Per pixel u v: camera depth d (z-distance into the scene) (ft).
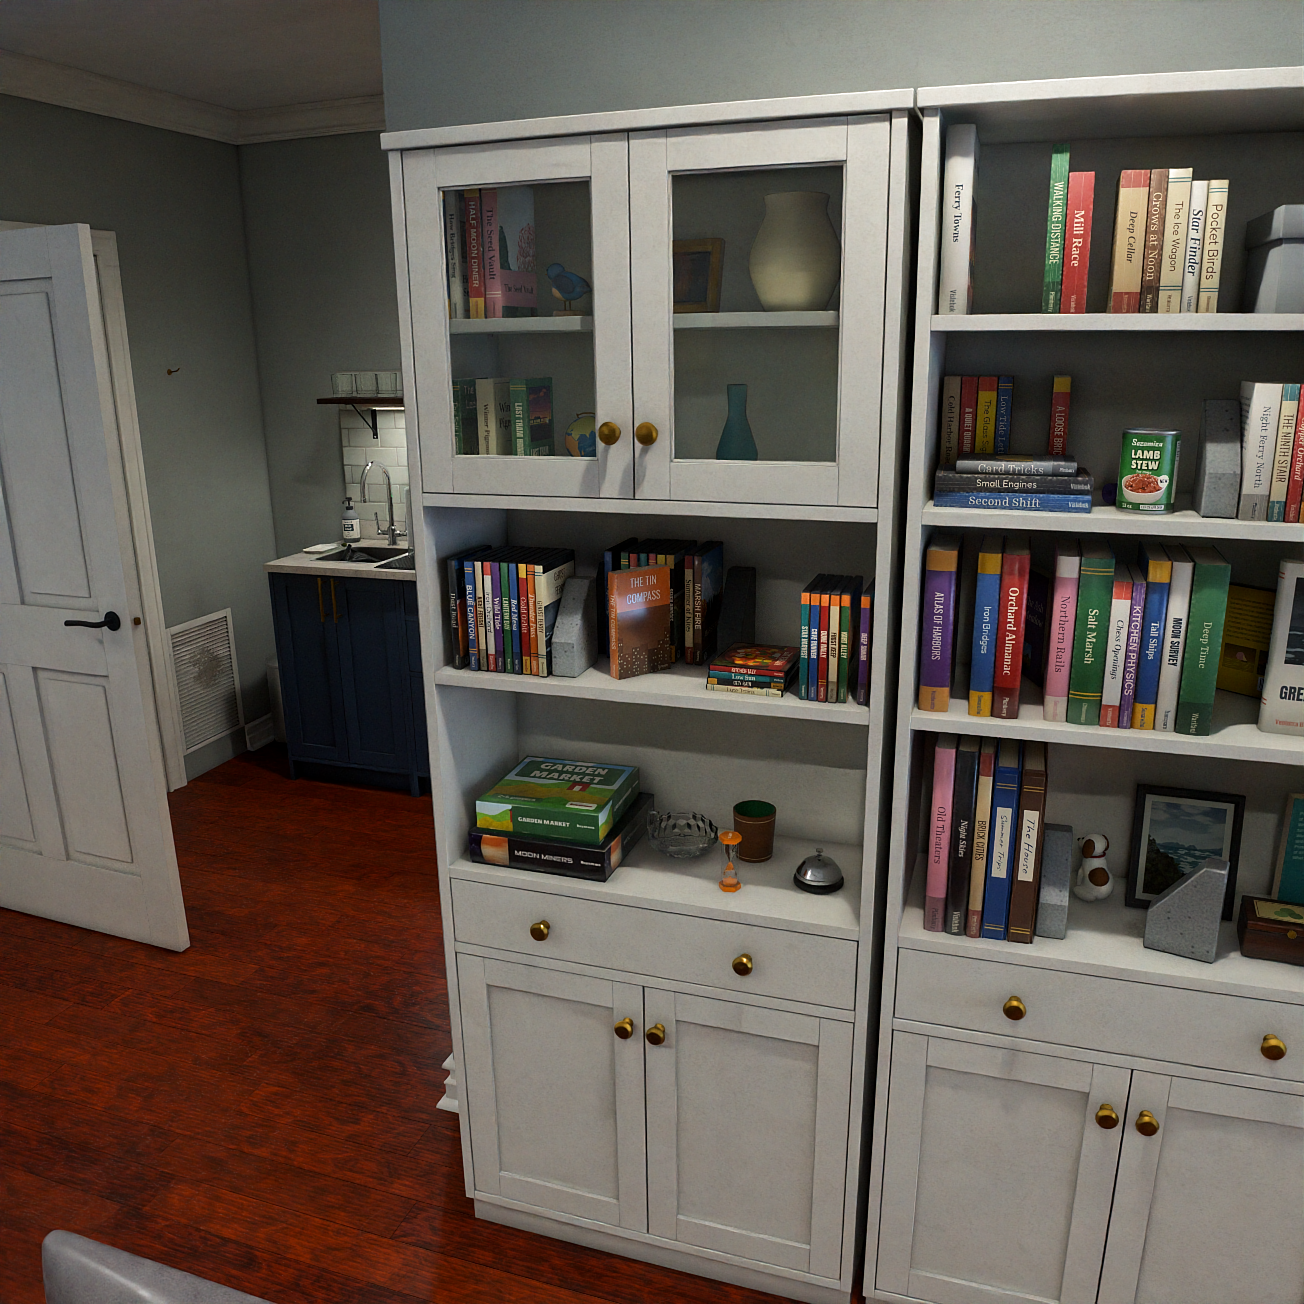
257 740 15.730
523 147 5.079
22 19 9.645
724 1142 6.259
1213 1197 5.380
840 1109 5.917
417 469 5.702
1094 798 6.005
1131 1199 5.501
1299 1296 5.370
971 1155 5.762
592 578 5.983
